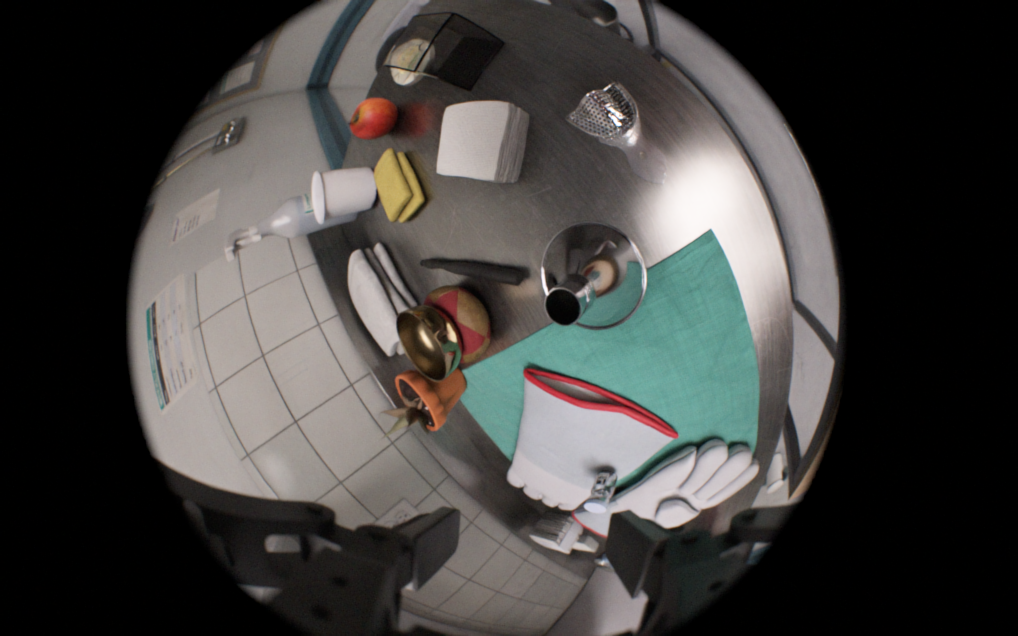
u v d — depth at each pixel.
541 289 0.219
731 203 0.075
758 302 0.082
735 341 0.106
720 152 0.060
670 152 0.091
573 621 0.254
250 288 0.297
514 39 0.090
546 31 0.070
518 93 0.131
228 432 0.178
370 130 0.201
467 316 0.238
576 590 0.431
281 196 0.386
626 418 0.194
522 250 0.213
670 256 0.129
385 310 0.326
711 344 0.124
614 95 0.090
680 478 0.150
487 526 0.431
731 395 0.116
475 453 0.491
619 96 0.088
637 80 0.069
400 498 0.358
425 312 0.221
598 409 0.199
